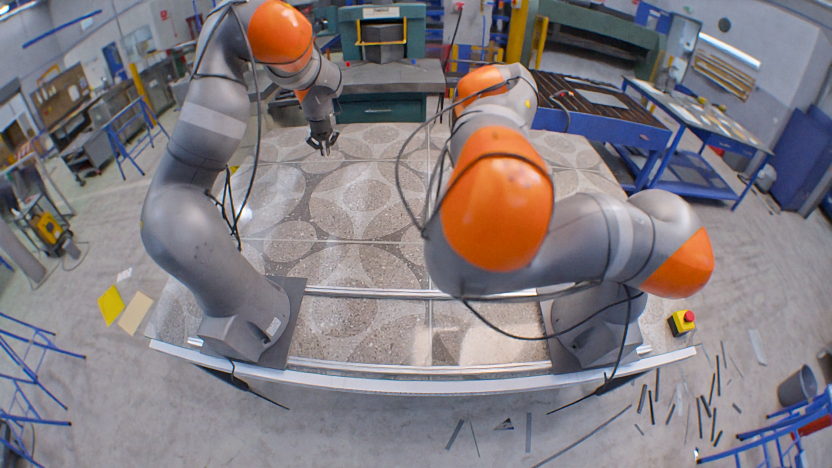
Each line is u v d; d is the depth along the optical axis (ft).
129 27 14.418
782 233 6.638
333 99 5.497
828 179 5.451
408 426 3.755
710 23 9.398
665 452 2.985
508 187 0.855
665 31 13.338
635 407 3.659
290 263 2.904
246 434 3.419
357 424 3.743
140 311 4.603
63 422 2.223
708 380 3.678
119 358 3.783
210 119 1.271
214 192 7.398
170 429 3.163
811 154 5.422
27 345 3.025
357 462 3.344
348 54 5.991
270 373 2.117
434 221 1.070
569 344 2.172
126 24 14.071
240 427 3.478
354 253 3.014
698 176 7.563
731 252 5.975
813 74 4.181
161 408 3.371
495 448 3.497
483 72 1.739
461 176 0.962
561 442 3.461
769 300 4.655
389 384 2.130
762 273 5.337
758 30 6.244
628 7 14.183
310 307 2.568
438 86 4.958
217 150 1.385
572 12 9.405
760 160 8.596
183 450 2.982
